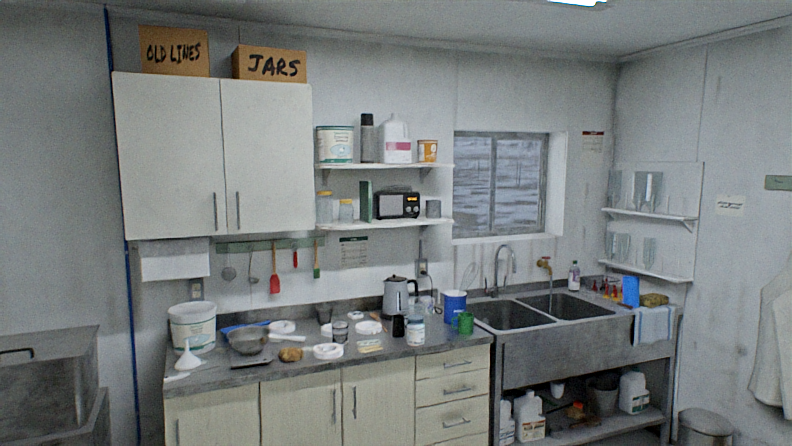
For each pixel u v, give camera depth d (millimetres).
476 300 3086
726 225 2742
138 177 2068
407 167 2599
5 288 2211
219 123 2158
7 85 2123
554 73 3163
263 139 2236
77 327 2213
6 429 1864
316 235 2708
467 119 2969
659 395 3196
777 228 2515
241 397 2063
